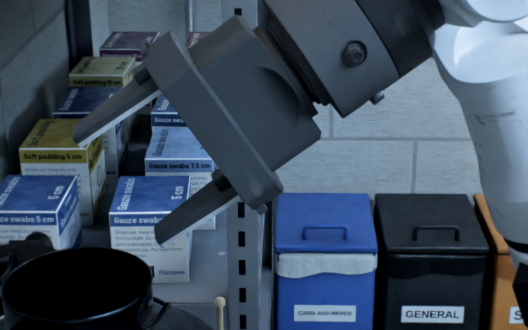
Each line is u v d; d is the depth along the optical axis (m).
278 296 2.224
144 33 1.861
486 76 0.575
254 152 0.551
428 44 0.536
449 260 2.167
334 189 2.496
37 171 1.309
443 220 2.284
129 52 1.752
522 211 0.613
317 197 2.416
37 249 0.874
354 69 0.526
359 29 0.518
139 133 1.700
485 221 2.286
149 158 1.288
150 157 1.290
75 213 1.248
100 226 1.340
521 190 0.605
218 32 0.553
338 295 2.216
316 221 2.283
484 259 2.168
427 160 2.457
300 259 2.178
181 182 1.233
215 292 1.163
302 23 0.521
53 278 0.631
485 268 2.184
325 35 0.519
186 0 2.259
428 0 0.531
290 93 0.539
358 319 2.240
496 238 2.191
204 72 0.530
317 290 2.213
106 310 0.712
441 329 2.244
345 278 2.198
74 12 1.916
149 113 1.797
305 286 2.210
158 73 0.529
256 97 0.541
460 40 0.608
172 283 1.184
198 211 0.573
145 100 0.539
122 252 0.626
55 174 1.310
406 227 2.249
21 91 1.581
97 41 2.201
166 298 1.150
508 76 0.564
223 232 1.319
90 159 1.322
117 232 1.157
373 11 0.517
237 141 0.546
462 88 0.587
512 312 2.220
